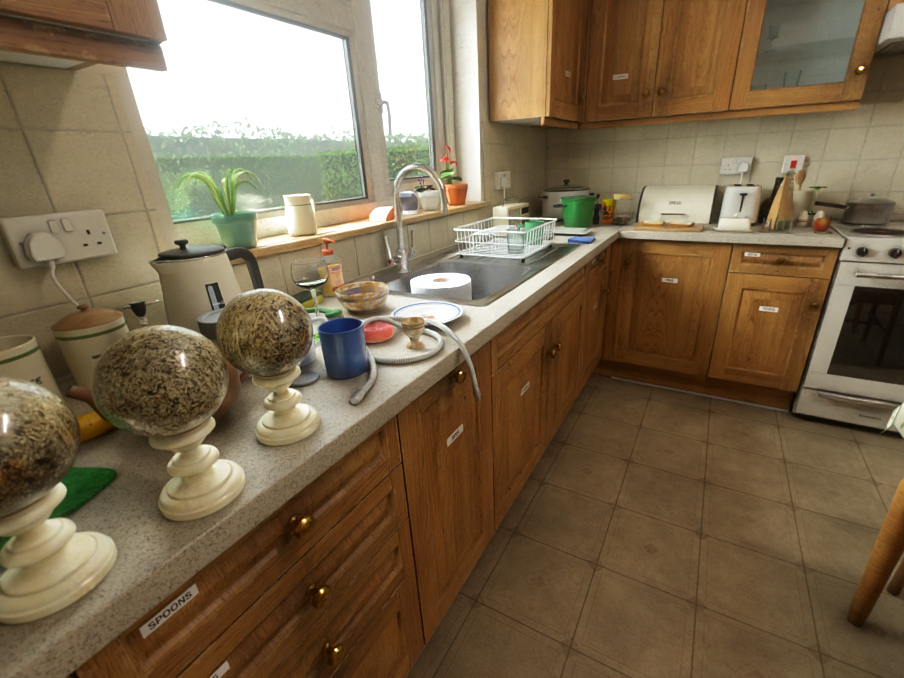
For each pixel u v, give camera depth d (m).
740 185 2.289
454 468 1.057
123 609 0.399
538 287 1.288
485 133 2.106
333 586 0.722
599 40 2.224
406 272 1.521
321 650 0.722
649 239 2.158
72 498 0.511
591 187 2.791
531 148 2.627
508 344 1.251
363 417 0.661
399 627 0.953
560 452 1.989
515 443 1.431
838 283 1.854
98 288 0.855
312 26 1.363
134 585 0.405
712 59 2.035
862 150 2.115
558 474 1.851
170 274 0.798
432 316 1.063
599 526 1.582
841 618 1.239
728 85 2.037
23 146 0.733
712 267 2.096
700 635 1.211
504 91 2.030
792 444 1.976
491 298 1.194
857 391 1.960
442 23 1.906
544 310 1.500
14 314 0.755
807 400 2.080
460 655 1.187
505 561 1.460
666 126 2.474
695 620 1.250
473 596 1.347
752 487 1.734
